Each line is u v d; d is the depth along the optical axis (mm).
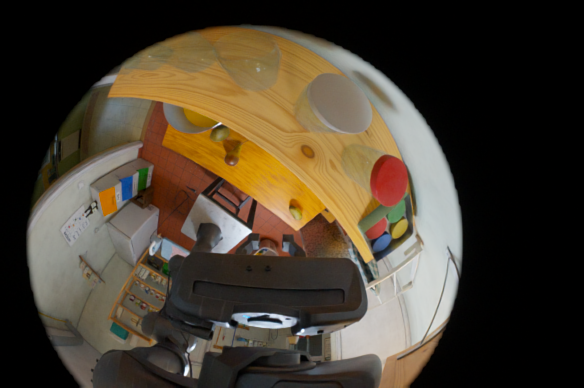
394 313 587
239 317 101
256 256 136
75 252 705
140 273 1866
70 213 490
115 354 52
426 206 79
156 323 320
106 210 964
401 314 499
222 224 811
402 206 149
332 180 195
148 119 892
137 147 1089
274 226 1871
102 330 975
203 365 60
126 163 1103
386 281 849
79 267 769
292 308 86
